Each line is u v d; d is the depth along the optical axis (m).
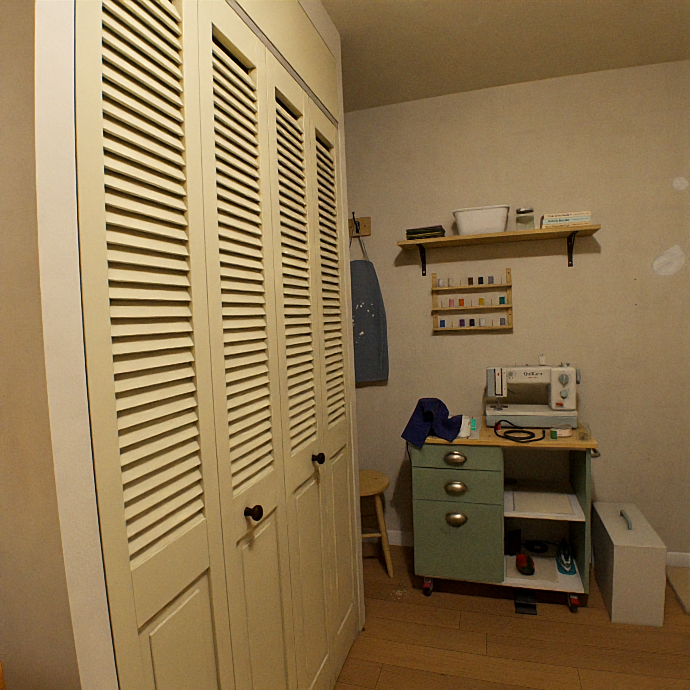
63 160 0.575
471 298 2.307
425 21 1.683
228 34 0.976
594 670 1.493
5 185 0.555
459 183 2.296
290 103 1.305
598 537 1.986
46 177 0.551
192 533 0.817
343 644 1.595
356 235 2.459
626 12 1.621
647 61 1.968
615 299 2.099
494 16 1.657
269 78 1.165
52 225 0.559
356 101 2.334
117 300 0.687
